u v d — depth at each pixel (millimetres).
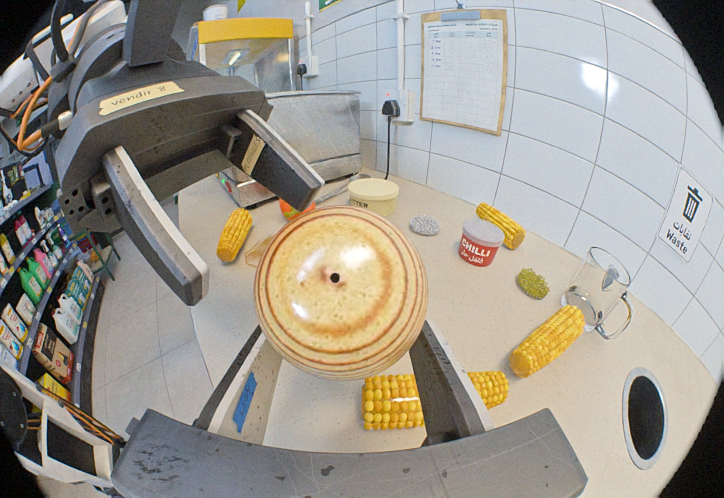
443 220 440
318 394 181
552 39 169
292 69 732
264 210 493
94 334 967
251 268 328
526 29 196
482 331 227
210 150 99
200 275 53
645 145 117
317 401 176
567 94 216
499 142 387
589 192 265
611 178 212
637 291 201
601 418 93
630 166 165
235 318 251
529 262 323
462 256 335
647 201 151
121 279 1554
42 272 512
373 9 402
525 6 158
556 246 361
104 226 58
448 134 476
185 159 87
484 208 409
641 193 160
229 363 201
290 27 605
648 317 158
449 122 448
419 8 322
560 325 168
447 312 255
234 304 269
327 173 581
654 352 103
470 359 201
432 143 523
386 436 148
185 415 754
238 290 290
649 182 136
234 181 465
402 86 485
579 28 105
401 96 480
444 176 541
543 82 243
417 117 518
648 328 142
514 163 381
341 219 51
